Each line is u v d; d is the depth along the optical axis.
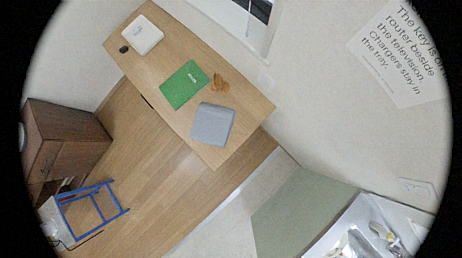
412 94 0.184
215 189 1.473
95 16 0.806
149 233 1.442
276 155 1.491
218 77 0.637
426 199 0.279
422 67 0.142
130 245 1.430
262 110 0.769
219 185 1.475
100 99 1.429
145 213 1.456
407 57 0.155
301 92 0.494
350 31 0.209
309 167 1.211
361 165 0.505
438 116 0.158
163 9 0.810
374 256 0.764
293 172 1.480
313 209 0.840
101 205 1.458
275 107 0.770
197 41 0.793
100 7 0.786
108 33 1.003
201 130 0.742
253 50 0.497
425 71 0.141
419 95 0.172
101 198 1.463
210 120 0.745
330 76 0.334
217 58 0.786
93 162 1.327
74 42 0.807
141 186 1.474
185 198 1.468
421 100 0.174
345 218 0.628
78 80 1.053
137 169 1.484
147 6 0.813
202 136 0.740
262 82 0.651
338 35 0.234
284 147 1.391
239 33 0.501
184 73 0.770
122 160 1.490
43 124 0.734
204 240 1.440
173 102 0.761
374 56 0.204
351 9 0.177
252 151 1.494
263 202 1.464
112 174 1.480
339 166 0.691
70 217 1.442
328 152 0.682
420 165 0.250
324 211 0.751
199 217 1.456
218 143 0.739
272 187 1.472
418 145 0.230
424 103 0.172
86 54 0.964
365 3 0.152
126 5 0.940
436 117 0.162
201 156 0.757
